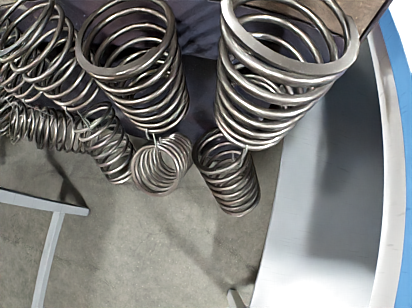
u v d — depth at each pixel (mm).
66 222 826
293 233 604
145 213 846
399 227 127
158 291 752
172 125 246
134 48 314
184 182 886
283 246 593
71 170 898
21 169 896
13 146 935
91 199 860
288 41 164
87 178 888
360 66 810
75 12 180
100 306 721
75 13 181
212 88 370
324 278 557
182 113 248
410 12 162
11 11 141
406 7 165
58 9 157
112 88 153
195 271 779
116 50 191
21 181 877
